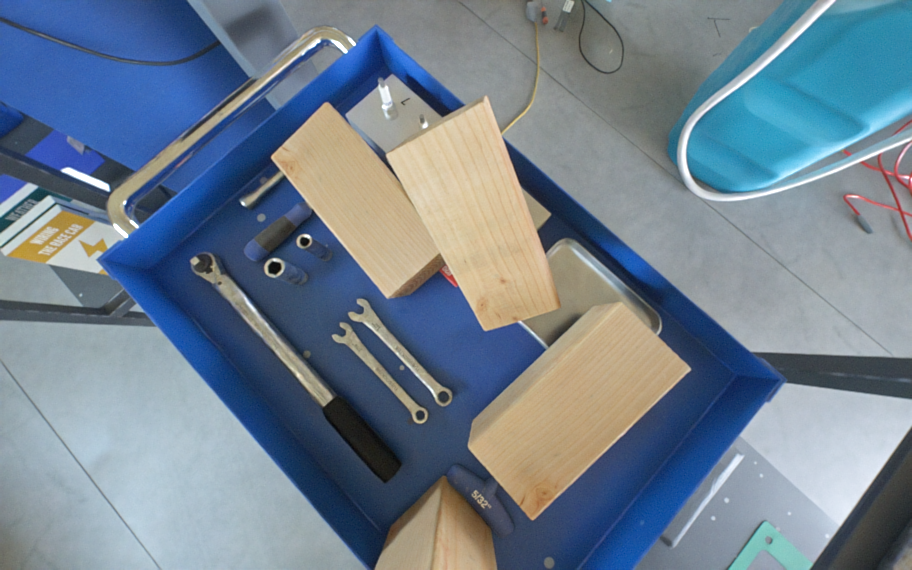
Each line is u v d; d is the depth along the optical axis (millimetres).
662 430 394
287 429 393
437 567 235
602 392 297
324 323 417
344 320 417
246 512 1112
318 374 395
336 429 369
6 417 1166
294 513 1111
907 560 270
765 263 1251
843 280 1239
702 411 397
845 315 1217
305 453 384
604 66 1396
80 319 944
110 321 1025
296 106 419
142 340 1210
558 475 292
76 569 1085
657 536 325
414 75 441
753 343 1201
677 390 402
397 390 397
